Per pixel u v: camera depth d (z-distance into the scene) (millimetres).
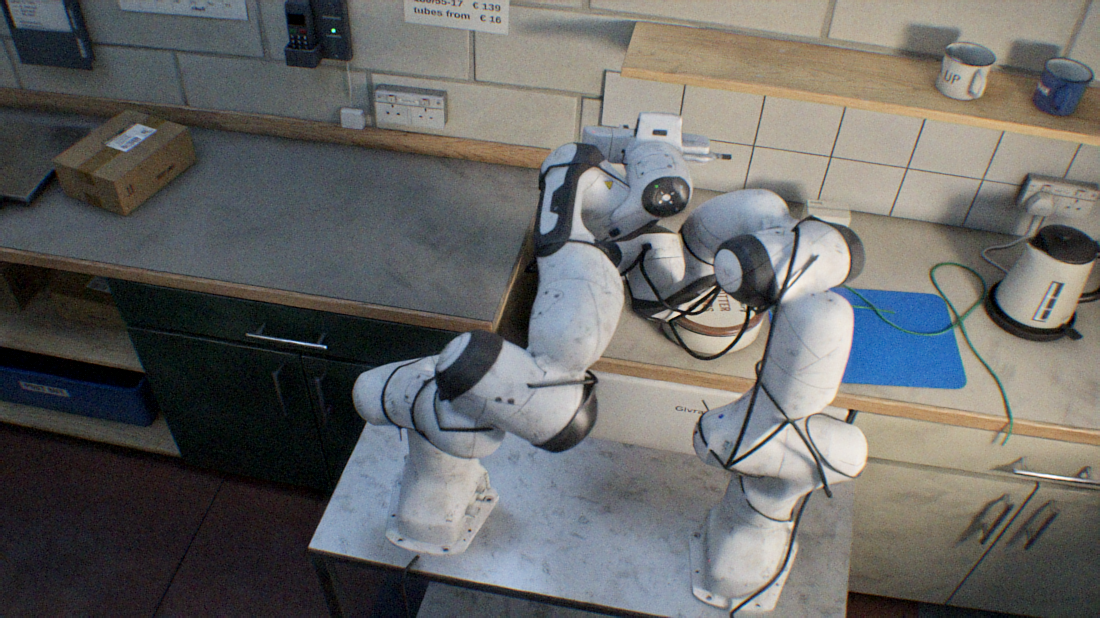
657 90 2167
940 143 2125
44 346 2488
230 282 2097
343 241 2194
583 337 1324
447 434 1389
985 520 2142
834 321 1420
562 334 1322
